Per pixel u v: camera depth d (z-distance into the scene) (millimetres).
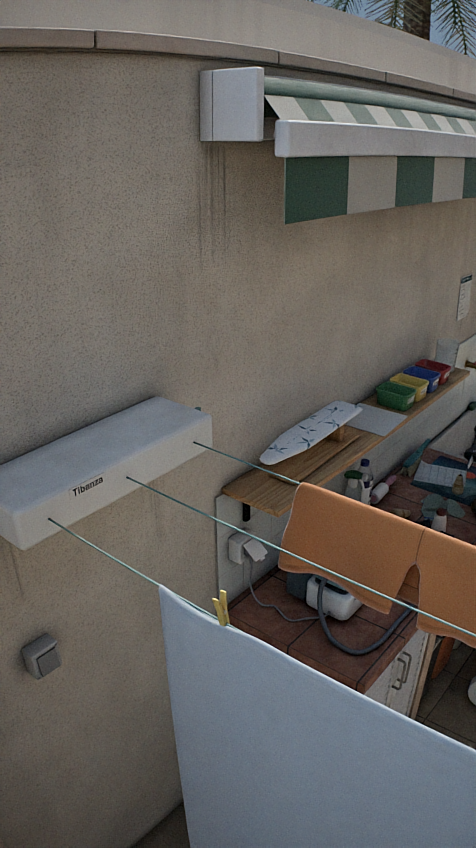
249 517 2062
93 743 1802
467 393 3516
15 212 1131
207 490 1884
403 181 1821
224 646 964
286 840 1106
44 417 1344
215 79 1337
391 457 2888
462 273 2981
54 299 1271
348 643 1976
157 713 2027
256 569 2230
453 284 2925
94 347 1395
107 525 1596
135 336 1482
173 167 1402
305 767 963
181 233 1491
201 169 1472
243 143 1553
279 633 2019
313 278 1987
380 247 2267
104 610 1677
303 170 1432
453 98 2379
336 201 1576
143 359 1525
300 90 1435
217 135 1397
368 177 1661
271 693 939
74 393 1390
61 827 1790
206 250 1577
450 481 2837
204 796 1233
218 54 1350
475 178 2259
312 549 1328
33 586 1453
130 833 2126
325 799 965
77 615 1599
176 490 1771
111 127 1231
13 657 1459
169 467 1425
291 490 1919
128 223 1357
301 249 1891
